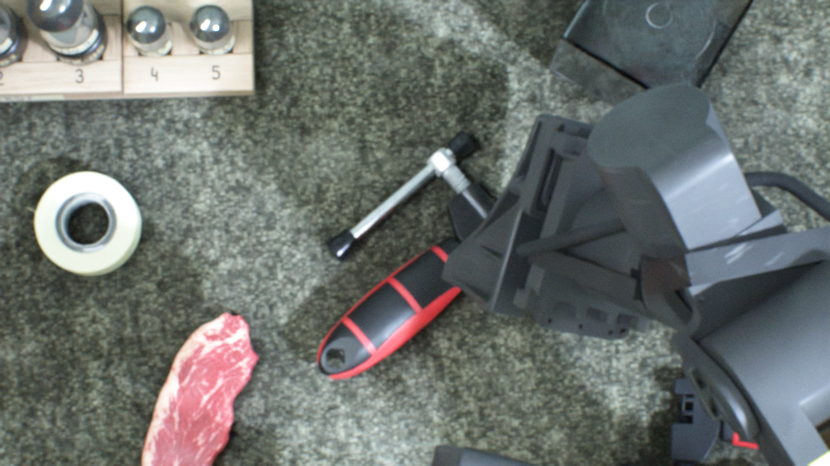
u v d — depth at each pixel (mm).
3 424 1069
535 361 1076
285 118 1092
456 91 1095
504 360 1076
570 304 955
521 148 1091
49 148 1089
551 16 1101
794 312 805
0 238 1082
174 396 1062
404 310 1049
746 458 1070
